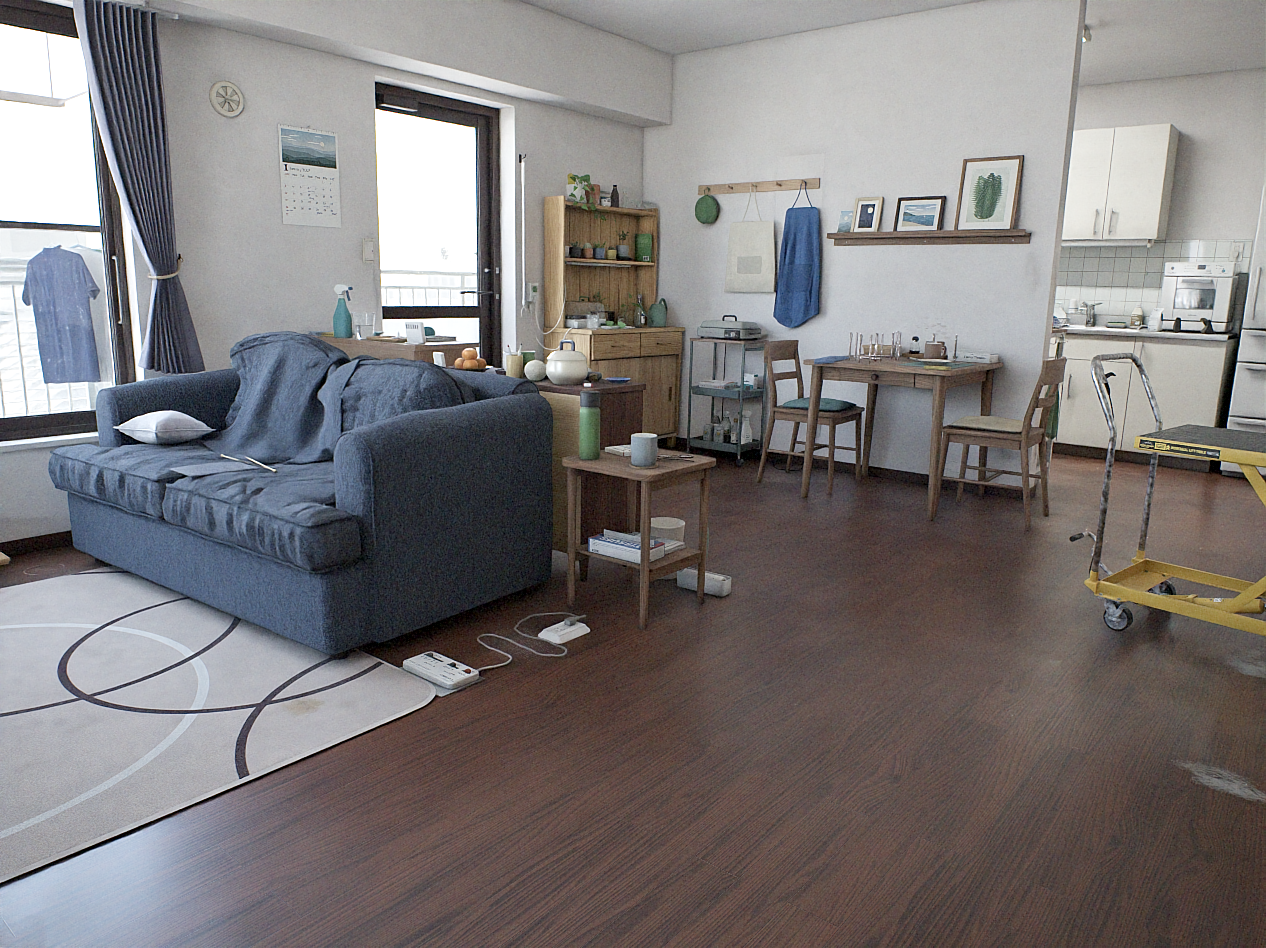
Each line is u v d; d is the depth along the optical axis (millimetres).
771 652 2604
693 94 5519
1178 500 4682
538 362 3239
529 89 4719
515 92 4799
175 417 3156
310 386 3187
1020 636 2761
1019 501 4585
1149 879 1605
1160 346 5481
